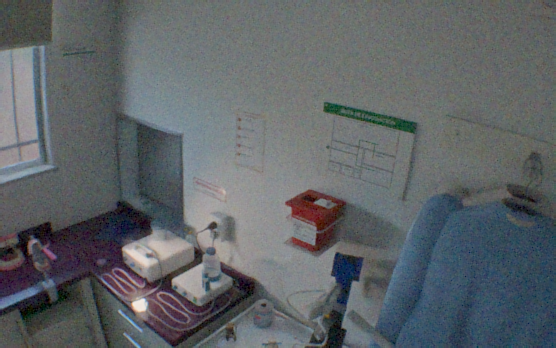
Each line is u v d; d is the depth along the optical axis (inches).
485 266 32.39
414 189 42.82
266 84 51.43
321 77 46.29
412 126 40.89
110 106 75.71
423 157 41.25
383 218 46.13
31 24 54.26
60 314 60.76
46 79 61.79
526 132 33.68
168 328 51.17
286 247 56.77
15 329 50.27
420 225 36.29
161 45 62.41
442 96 38.22
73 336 61.08
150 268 58.77
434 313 36.88
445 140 38.65
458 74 36.55
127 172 82.34
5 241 60.59
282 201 54.95
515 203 31.96
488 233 31.56
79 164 73.08
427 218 35.52
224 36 53.64
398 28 39.01
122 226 73.61
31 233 65.38
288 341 53.83
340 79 44.87
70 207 73.54
